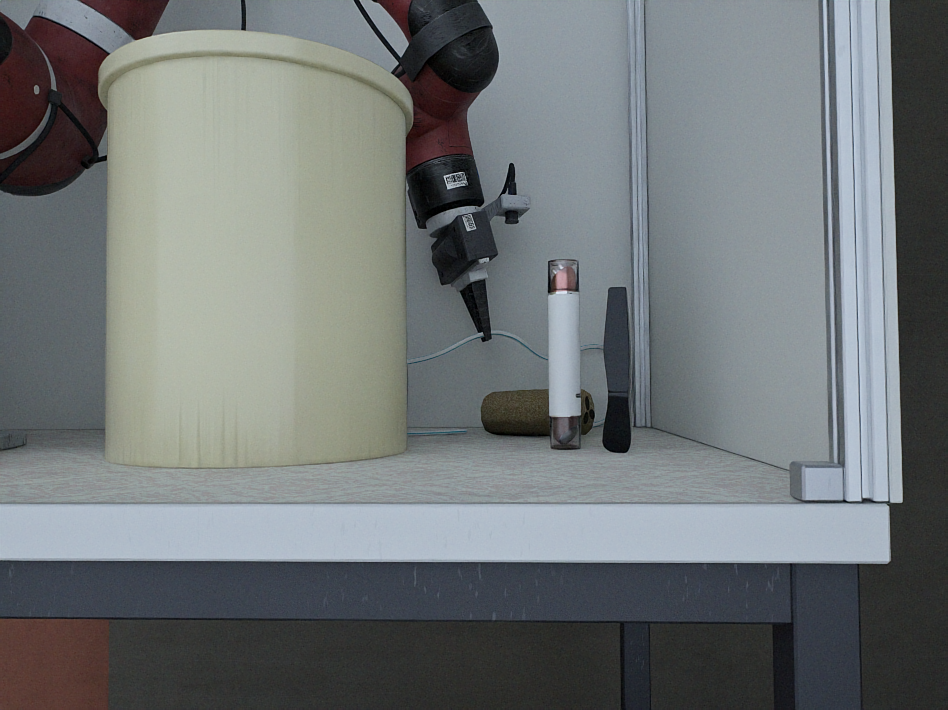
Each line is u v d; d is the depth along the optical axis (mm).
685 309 744
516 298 959
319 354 536
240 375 516
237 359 516
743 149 557
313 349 534
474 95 772
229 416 514
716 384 636
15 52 624
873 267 351
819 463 356
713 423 646
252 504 363
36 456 612
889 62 353
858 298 355
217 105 521
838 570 357
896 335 349
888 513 347
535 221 961
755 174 531
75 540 366
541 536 354
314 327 535
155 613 373
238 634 1168
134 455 530
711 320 649
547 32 968
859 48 358
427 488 408
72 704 1166
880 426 348
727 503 351
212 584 372
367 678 1165
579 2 967
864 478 352
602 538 353
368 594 368
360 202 564
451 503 357
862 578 1166
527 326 958
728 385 601
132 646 1168
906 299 1180
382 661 1166
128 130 544
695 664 1163
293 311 528
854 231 352
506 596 364
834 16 357
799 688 356
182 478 461
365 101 571
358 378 558
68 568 375
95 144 735
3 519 368
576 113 963
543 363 955
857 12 359
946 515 1169
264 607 370
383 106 590
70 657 1168
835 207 357
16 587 376
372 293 572
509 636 1166
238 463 514
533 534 355
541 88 966
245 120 522
